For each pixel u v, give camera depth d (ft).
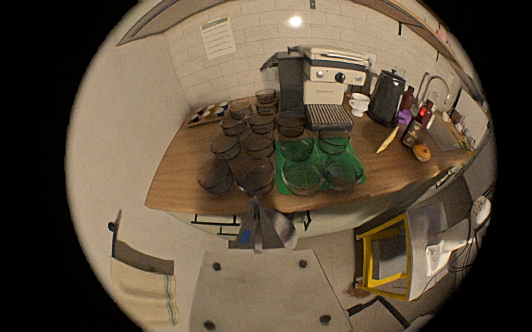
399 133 1.414
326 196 1.025
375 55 1.507
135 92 0.845
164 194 1.129
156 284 0.611
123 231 0.604
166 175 1.292
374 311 1.489
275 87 2.148
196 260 1.765
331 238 3.276
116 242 0.440
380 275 1.649
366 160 1.195
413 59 1.270
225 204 1.047
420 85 1.709
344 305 1.942
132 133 0.928
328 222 1.901
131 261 0.497
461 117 1.266
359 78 0.915
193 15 0.828
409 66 1.448
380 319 1.168
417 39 0.820
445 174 1.345
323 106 1.547
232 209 1.018
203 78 1.810
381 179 1.049
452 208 2.436
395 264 1.686
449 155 1.062
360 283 2.106
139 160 1.064
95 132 0.341
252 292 0.185
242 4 0.902
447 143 1.529
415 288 0.571
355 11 0.906
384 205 1.696
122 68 0.465
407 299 0.529
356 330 1.179
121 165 0.762
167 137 1.635
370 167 1.141
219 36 1.284
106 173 0.527
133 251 0.633
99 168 0.427
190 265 1.554
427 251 0.839
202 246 2.101
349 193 1.015
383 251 1.975
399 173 1.055
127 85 0.667
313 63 0.887
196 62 1.542
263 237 0.428
